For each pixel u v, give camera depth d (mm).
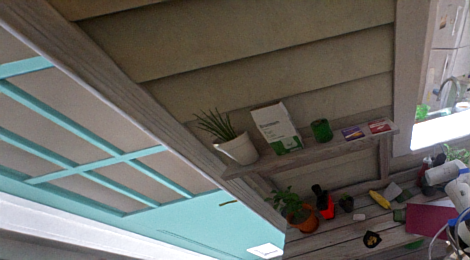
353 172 825
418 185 869
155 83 417
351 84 527
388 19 424
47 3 296
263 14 372
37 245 686
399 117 640
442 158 502
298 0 369
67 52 341
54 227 690
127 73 386
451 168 492
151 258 967
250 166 520
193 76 424
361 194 909
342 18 404
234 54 405
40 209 666
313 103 539
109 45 353
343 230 765
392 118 650
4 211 602
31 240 662
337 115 583
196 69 416
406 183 919
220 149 458
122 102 419
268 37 398
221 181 673
